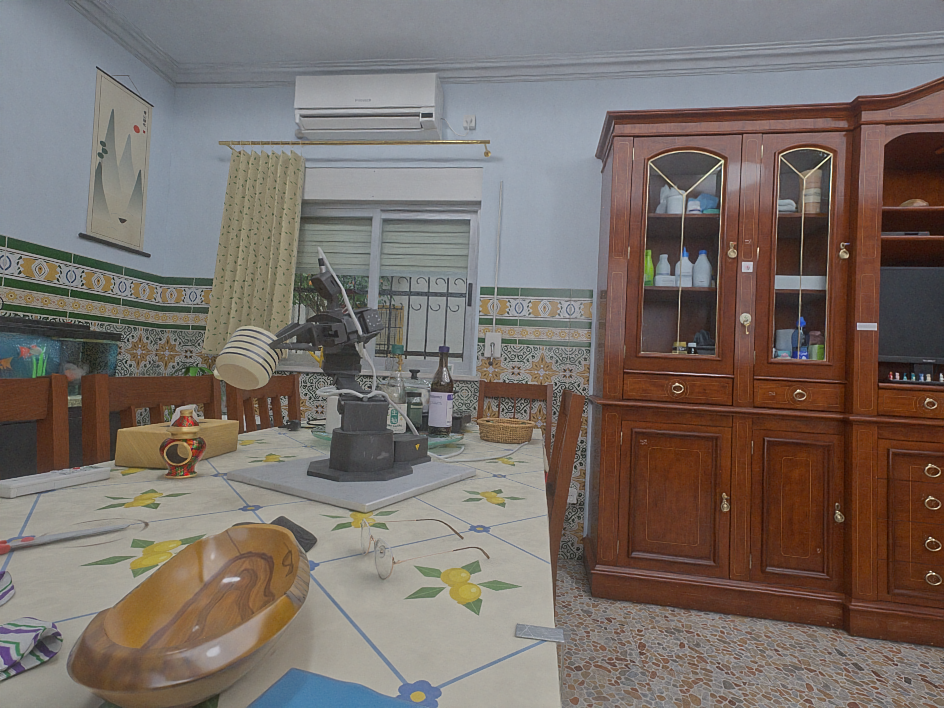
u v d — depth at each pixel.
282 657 0.376
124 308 2.674
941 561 1.940
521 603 0.481
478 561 0.578
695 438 2.116
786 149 2.120
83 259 2.433
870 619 1.937
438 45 2.569
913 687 1.647
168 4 2.407
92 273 2.482
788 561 2.050
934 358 2.107
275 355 0.839
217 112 2.941
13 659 0.355
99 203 2.511
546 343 2.610
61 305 2.336
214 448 1.104
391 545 0.615
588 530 2.486
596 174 2.628
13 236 2.132
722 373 2.113
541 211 2.657
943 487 1.951
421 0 2.270
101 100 2.507
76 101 2.385
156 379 1.260
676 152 2.188
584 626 1.878
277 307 2.632
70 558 0.542
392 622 0.433
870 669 1.729
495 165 2.704
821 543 2.038
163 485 0.850
